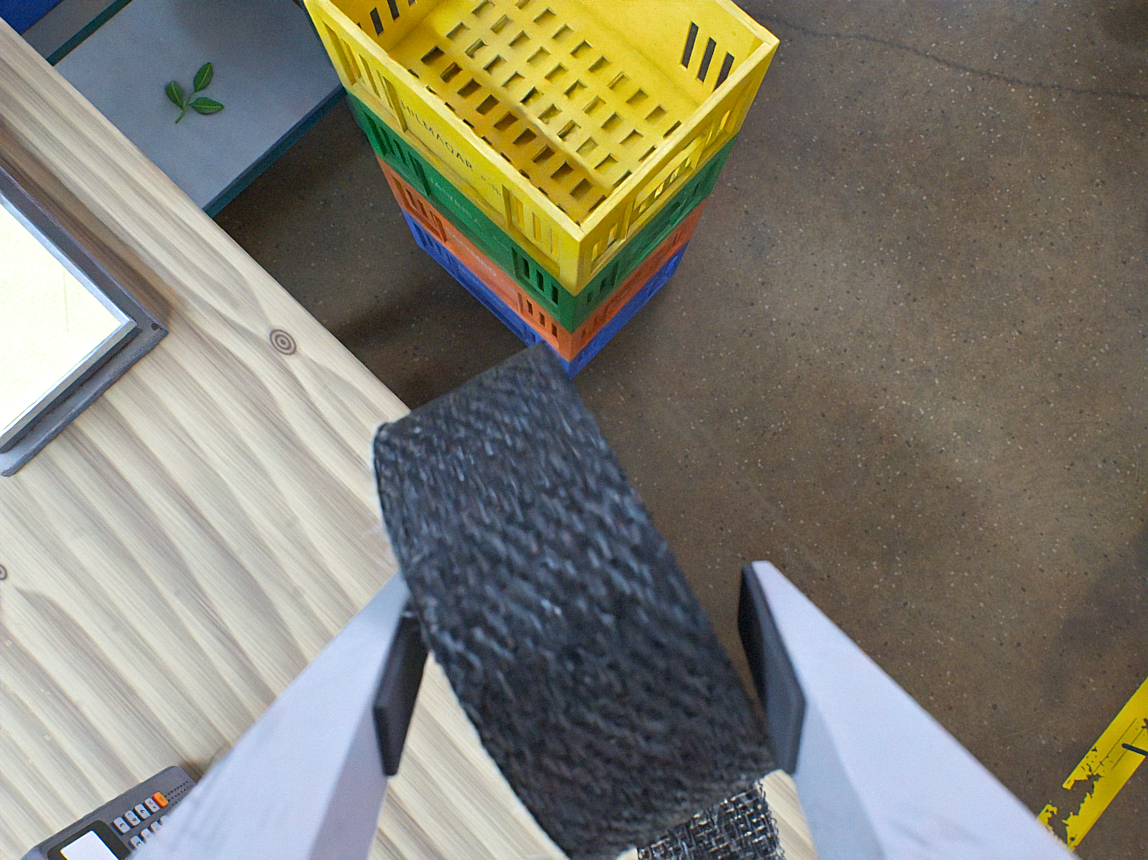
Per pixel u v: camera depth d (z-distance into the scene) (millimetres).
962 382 1332
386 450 128
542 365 127
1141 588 1278
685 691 105
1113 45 1443
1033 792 1222
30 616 427
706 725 108
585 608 104
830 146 1403
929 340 1344
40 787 412
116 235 464
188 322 456
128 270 461
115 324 416
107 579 431
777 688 104
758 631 114
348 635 108
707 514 1288
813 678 97
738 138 1403
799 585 1271
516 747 104
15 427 409
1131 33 1448
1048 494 1302
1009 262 1370
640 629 104
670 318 1344
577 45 888
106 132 475
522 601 105
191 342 454
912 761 84
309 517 438
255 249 1355
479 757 418
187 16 1194
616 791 112
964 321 1351
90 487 439
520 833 412
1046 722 1240
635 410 1316
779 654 104
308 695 96
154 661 424
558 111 888
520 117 872
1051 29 1447
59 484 439
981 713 1241
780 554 1279
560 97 877
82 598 429
